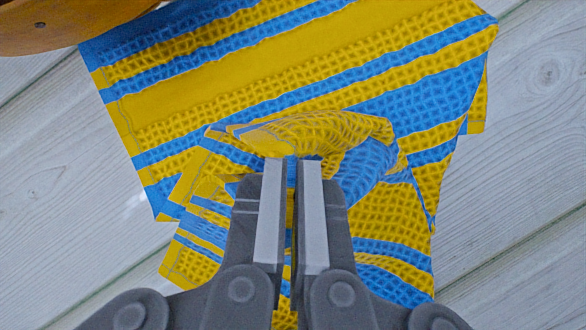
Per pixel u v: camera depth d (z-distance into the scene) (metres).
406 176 0.192
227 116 0.204
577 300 0.227
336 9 0.200
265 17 0.202
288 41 0.203
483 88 0.199
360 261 0.200
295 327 0.189
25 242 0.227
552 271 0.225
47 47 0.125
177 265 0.224
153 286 0.230
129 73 0.207
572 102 0.209
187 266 0.224
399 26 0.192
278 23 0.202
